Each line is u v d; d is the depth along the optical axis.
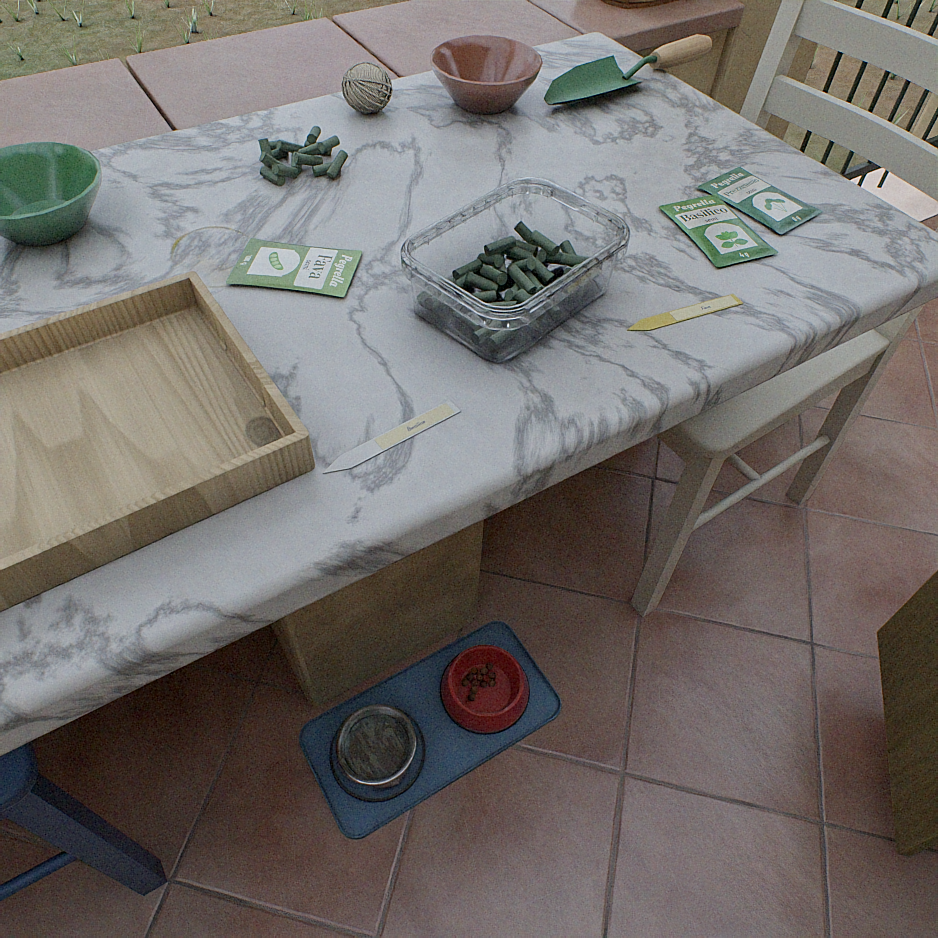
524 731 1.216
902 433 1.663
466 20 1.177
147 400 0.605
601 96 0.984
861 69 1.758
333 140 0.853
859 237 0.796
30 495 0.543
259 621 0.529
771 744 1.218
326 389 0.631
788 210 0.815
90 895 1.055
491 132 0.915
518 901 1.066
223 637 0.518
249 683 1.256
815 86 2.755
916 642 1.101
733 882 1.090
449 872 1.087
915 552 1.464
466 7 1.210
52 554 0.484
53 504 0.538
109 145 0.907
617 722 1.233
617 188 0.843
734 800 1.162
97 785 1.147
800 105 1.153
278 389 0.574
